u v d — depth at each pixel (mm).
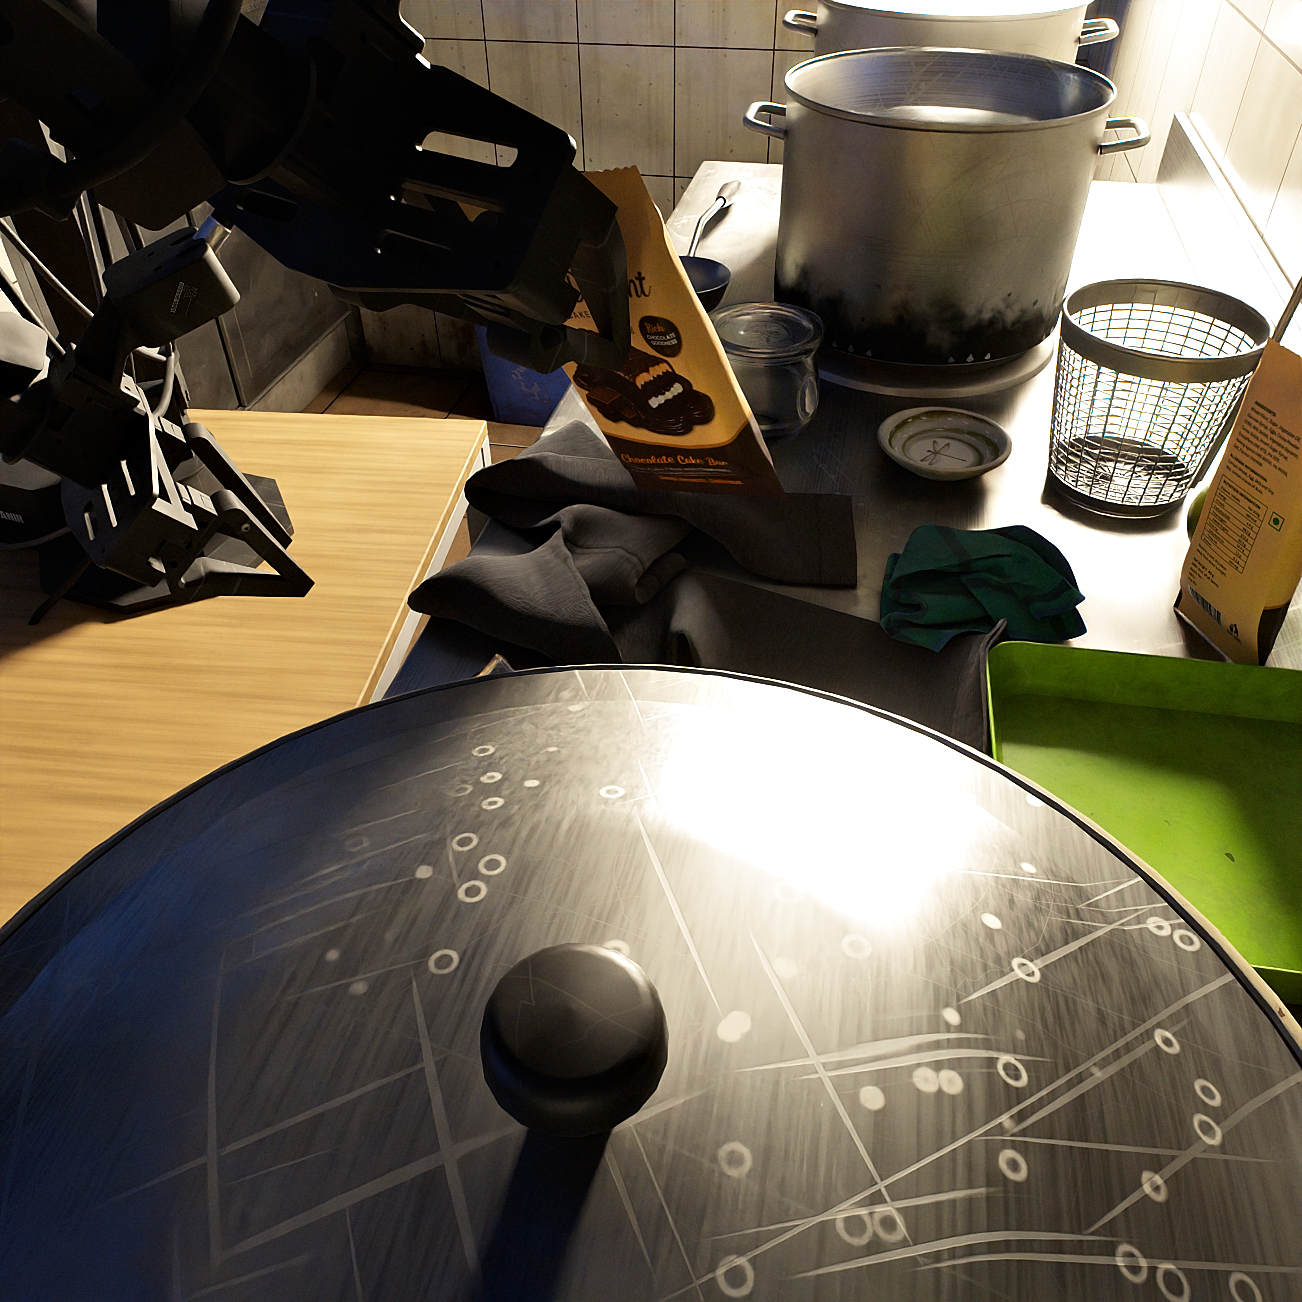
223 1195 175
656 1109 181
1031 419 861
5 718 774
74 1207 181
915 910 222
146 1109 191
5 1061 213
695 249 1052
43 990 227
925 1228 170
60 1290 171
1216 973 230
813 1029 195
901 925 217
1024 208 804
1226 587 605
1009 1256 169
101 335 475
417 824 242
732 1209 170
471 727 285
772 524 733
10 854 678
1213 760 570
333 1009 200
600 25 2171
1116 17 1782
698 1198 171
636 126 2278
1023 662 608
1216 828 534
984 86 955
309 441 1078
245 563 902
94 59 227
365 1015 198
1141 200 1263
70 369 472
